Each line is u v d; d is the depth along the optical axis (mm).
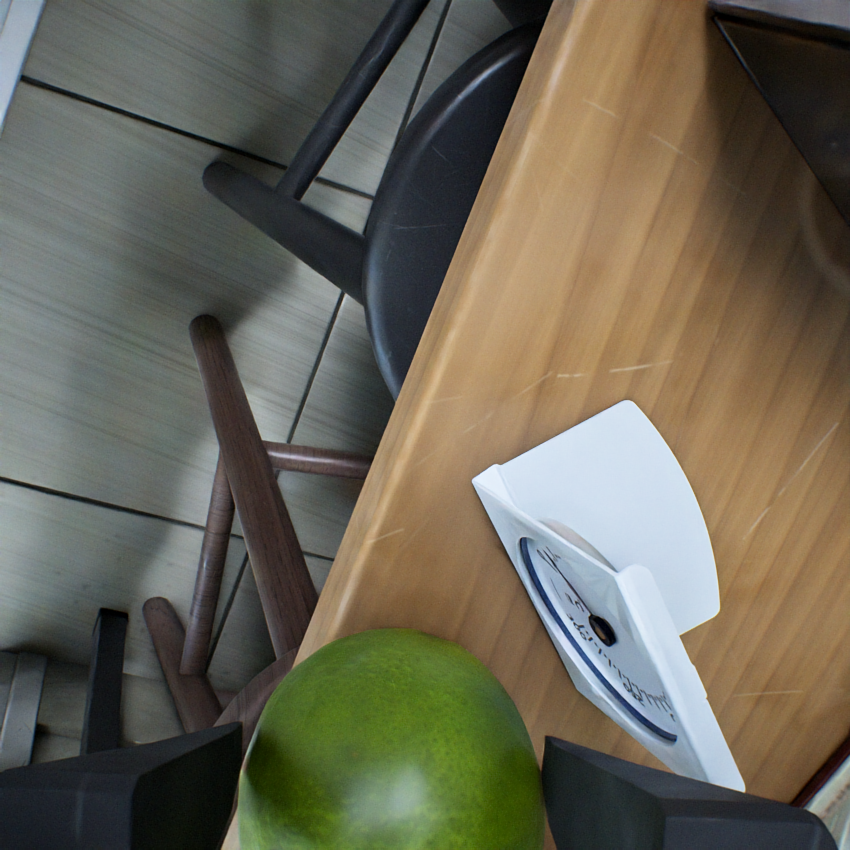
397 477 291
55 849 193
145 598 1126
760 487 310
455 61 982
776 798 355
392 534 296
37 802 191
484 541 302
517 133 270
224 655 1166
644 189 273
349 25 956
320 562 1145
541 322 281
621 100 264
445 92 560
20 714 1041
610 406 293
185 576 1124
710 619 324
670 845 195
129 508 1089
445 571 303
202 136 970
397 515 294
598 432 293
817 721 346
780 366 297
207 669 1171
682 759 271
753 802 200
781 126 273
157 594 1126
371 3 953
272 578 758
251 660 1174
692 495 306
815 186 280
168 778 213
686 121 268
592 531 304
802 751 349
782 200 280
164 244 999
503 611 311
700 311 287
